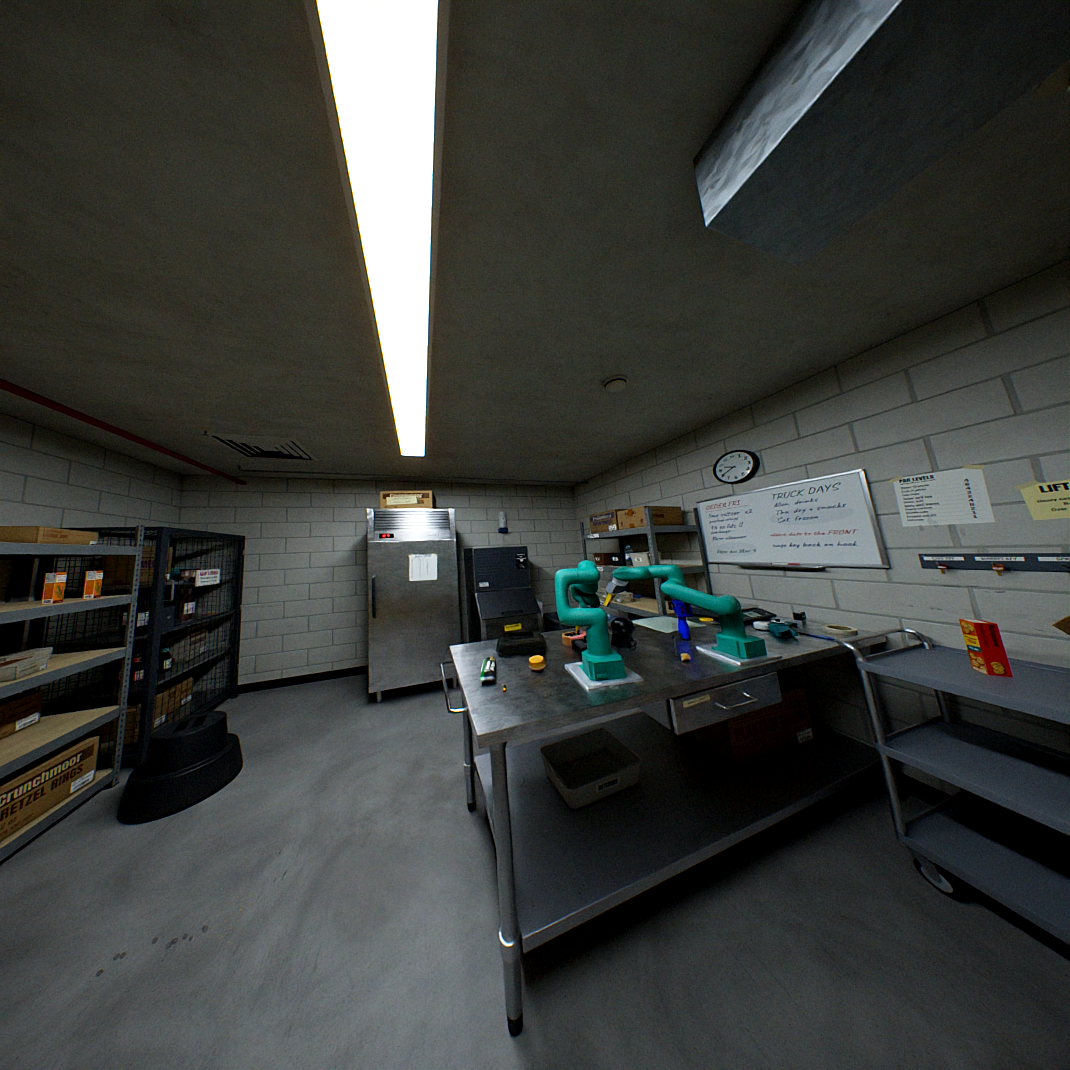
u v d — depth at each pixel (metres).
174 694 2.112
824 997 0.723
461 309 1.021
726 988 0.745
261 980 0.799
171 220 0.719
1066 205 0.780
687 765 1.247
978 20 0.371
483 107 0.560
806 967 0.775
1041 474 0.985
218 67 0.501
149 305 0.948
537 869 0.868
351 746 1.779
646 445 2.501
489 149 0.619
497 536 3.546
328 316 1.024
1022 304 1.005
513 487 3.715
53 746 1.300
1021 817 1.015
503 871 0.730
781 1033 0.674
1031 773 0.888
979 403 1.087
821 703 1.550
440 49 0.465
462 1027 0.704
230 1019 0.733
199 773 1.432
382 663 2.259
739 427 1.899
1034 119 0.613
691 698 0.932
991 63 0.406
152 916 0.958
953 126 0.468
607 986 0.758
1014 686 0.871
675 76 0.534
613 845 0.928
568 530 3.867
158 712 1.908
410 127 0.545
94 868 1.121
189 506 2.673
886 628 1.324
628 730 1.503
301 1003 0.754
